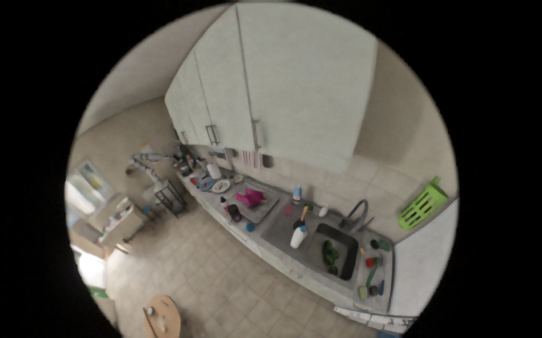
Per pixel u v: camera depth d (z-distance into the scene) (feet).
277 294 3.514
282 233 2.583
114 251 4.490
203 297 3.437
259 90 1.046
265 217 2.966
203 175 5.140
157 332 1.565
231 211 2.584
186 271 4.272
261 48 0.631
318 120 0.930
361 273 1.544
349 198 2.194
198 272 4.279
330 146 1.029
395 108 0.701
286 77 0.784
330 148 1.043
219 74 1.105
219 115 1.746
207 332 2.349
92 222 2.793
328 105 0.768
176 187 8.348
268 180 3.786
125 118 3.180
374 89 0.752
